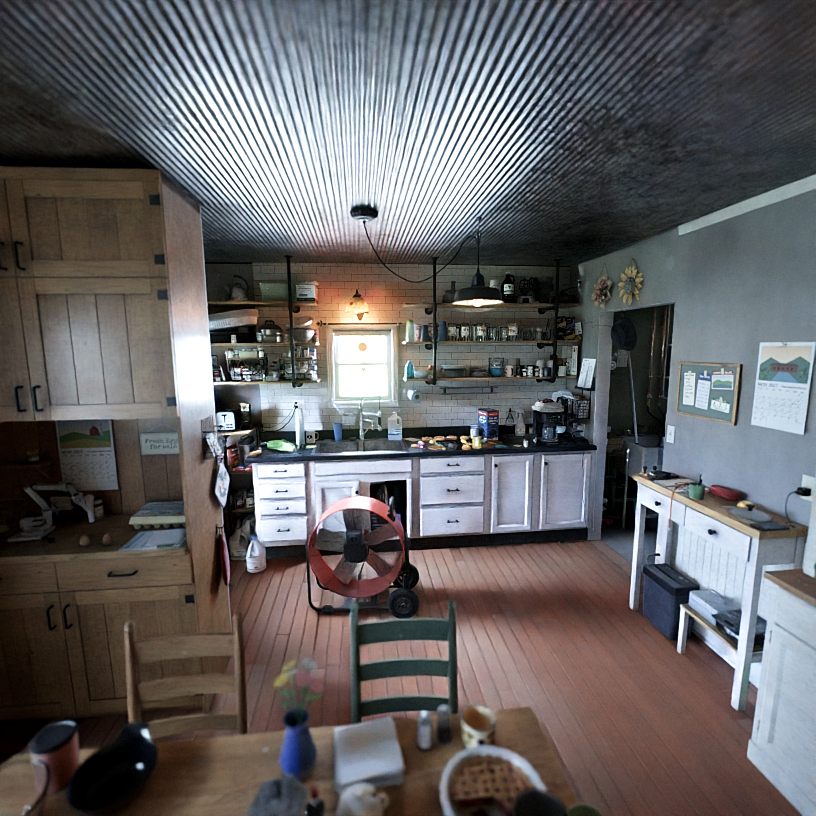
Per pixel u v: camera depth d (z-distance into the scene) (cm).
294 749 102.3
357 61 116.4
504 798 96.7
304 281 397.9
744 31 104.6
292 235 298.8
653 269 305.1
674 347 286.8
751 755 186.7
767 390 220.6
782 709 171.6
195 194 215.7
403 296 409.6
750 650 208.6
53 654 199.7
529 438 389.6
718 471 253.7
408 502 373.4
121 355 185.3
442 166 184.9
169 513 221.5
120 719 212.3
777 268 214.3
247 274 391.8
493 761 105.8
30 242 175.2
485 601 309.5
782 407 212.8
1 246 173.8
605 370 382.7
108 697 206.3
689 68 120.0
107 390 186.7
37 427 228.6
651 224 275.7
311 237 304.6
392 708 147.0
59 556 192.5
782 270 211.7
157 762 109.7
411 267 406.6
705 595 245.5
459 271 411.9
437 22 102.6
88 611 199.4
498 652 257.7
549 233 298.3
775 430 217.7
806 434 202.3
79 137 155.1
